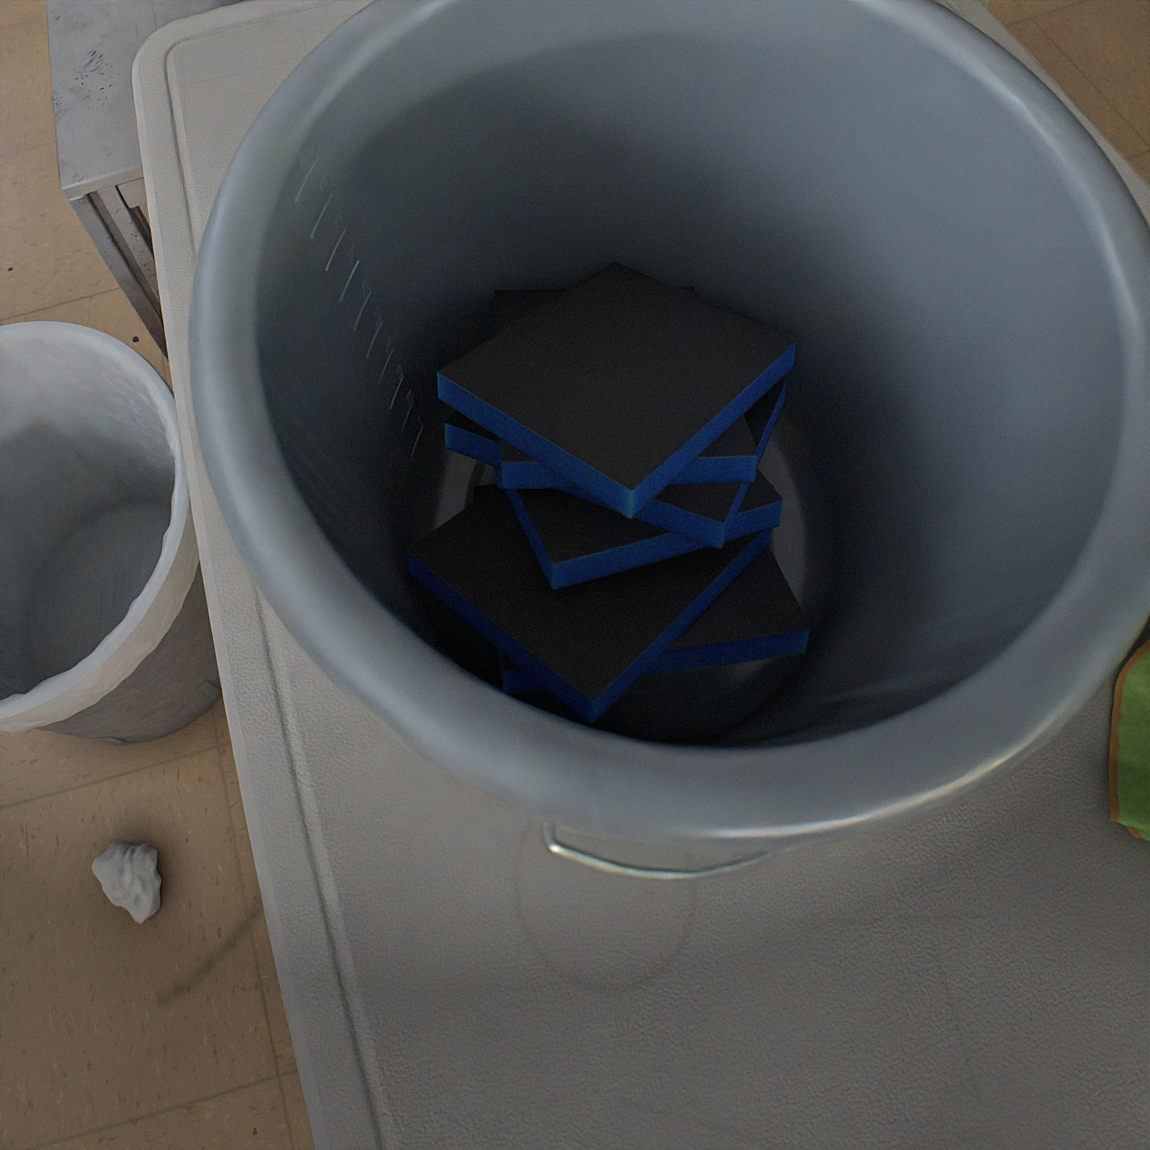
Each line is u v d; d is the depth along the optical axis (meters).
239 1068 0.802
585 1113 0.320
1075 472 0.258
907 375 0.392
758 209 0.443
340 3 0.736
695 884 0.372
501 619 0.355
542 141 0.433
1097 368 0.268
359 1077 0.330
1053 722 0.196
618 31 0.397
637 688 0.424
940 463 0.358
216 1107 0.780
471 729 0.201
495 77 0.396
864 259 0.406
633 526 0.365
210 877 0.916
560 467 0.357
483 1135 0.316
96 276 1.414
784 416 0.499
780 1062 0.327
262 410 0.257
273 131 0.316
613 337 0.420
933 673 0.239
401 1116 0.321
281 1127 0.770
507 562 0.382
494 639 0.357
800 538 0.466
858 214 0.400
